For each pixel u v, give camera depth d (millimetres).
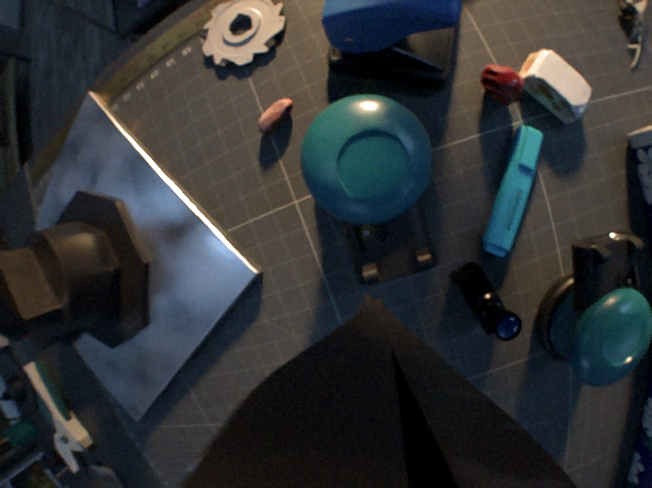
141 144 282
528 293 229
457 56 206
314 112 243
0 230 396
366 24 157
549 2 168
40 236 224
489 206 225
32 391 480
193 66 259
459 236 236
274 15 226
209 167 274
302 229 265
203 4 243
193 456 366
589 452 233
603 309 150
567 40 173
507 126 208
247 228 277
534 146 190
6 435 462
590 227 203
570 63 178
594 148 189
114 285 287
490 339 244
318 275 270
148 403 338
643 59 149
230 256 266
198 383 329
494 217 214
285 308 283
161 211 276
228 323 301
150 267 291
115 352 334
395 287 256
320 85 237
